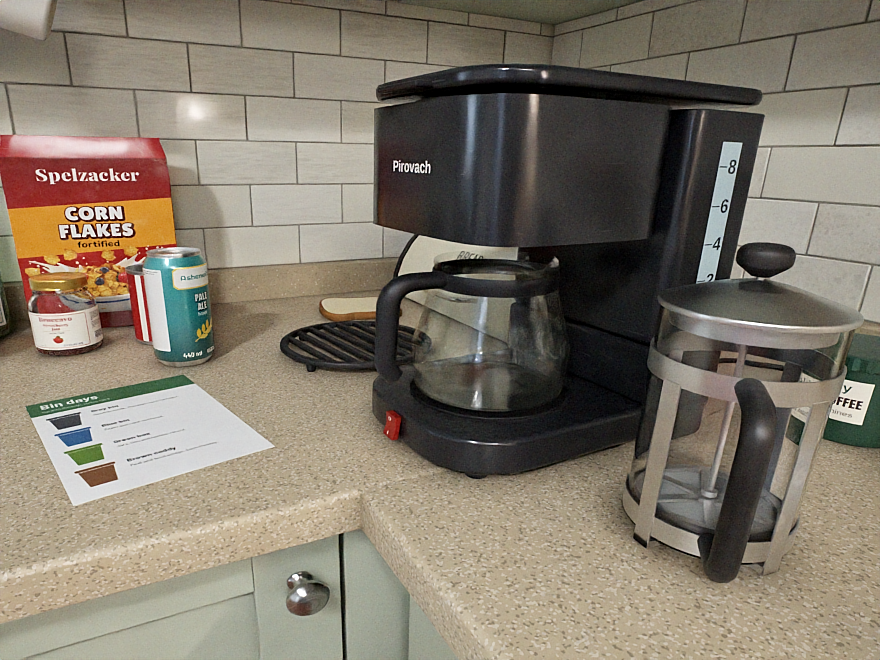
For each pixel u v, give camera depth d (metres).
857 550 0.366
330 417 0.543
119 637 0.429
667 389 0.334
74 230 0.755
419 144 0.407
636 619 0.307
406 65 0.987
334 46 0.927
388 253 1.087
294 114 0.934
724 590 0.329
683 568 0.347
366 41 0.946
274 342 0.760
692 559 0.355
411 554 0.360
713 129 0.420
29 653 0.394
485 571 0.342
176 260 0.622
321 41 0.916
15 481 0.425
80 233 0.759
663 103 0.435
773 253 0.311
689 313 0.314
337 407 0.565
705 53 0.831
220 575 0.442
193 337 0.653
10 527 0.372
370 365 0.643
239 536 0.391
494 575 0.339
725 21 0.799
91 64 0.794
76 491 0.414
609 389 0.521
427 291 0.856
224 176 0.918
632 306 0.484
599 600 0.320
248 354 0.712
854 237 0.700
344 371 0.661
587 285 0.523
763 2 0.752
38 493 0.411
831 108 0.702
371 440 0.500
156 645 0.446
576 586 0.331
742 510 0.268
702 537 0.334
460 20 1.003
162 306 0.633
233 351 0.722
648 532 0.361
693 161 0.423
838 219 0.712
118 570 0.360
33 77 0.770
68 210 0.745
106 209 0.761
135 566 0.364
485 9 0.984
